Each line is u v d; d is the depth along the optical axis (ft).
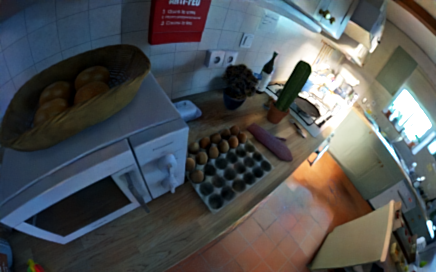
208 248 3.775
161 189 1.338
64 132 0.520
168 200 1.470
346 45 2.749
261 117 2.692
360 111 5.779
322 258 3.675
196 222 1.425
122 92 0.667
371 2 1.508
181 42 1.531
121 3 0.813
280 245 4.292
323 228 5.000
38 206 0.403
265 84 2.977
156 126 0.869
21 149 0.333
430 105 3.031
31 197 0.354
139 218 1.273
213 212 1.435
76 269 0.722
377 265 2.732
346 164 6.901
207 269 3.416
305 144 2.628
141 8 0.995
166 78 1.978
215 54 2.005
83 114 0.550
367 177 6.055
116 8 0.823
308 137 2.790
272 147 2.279
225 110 2.526
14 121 0.336
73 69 0.764
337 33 1.506
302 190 5.806
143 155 0.838
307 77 1.918
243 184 1.733
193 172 1.548
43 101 0.526
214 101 2.594
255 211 4.800
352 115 5.828
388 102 5.173
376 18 1.002
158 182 1.203
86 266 0.795
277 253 4.113
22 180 0.351
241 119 2.501
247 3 1.606
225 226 1.479
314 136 2.844
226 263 3.636
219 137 1.911
